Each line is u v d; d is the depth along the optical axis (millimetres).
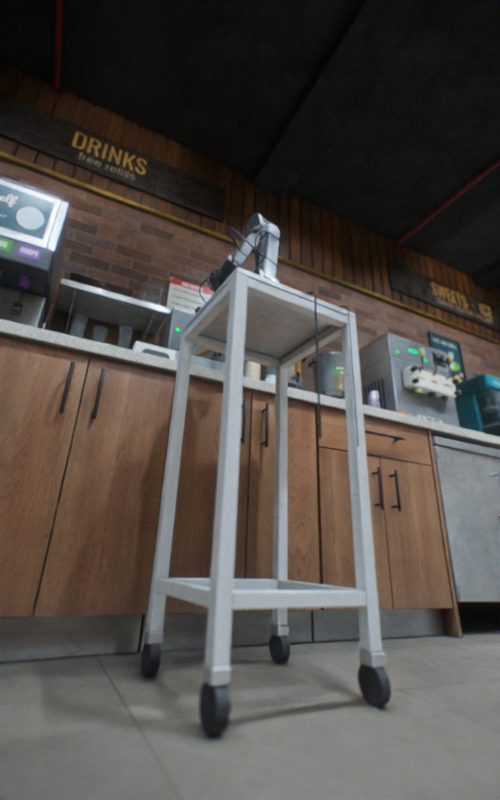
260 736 661
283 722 718
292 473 1529
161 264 2506
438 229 3598
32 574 1062
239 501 1394
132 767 557
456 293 3887
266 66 2448
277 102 2640
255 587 1127
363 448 1031
